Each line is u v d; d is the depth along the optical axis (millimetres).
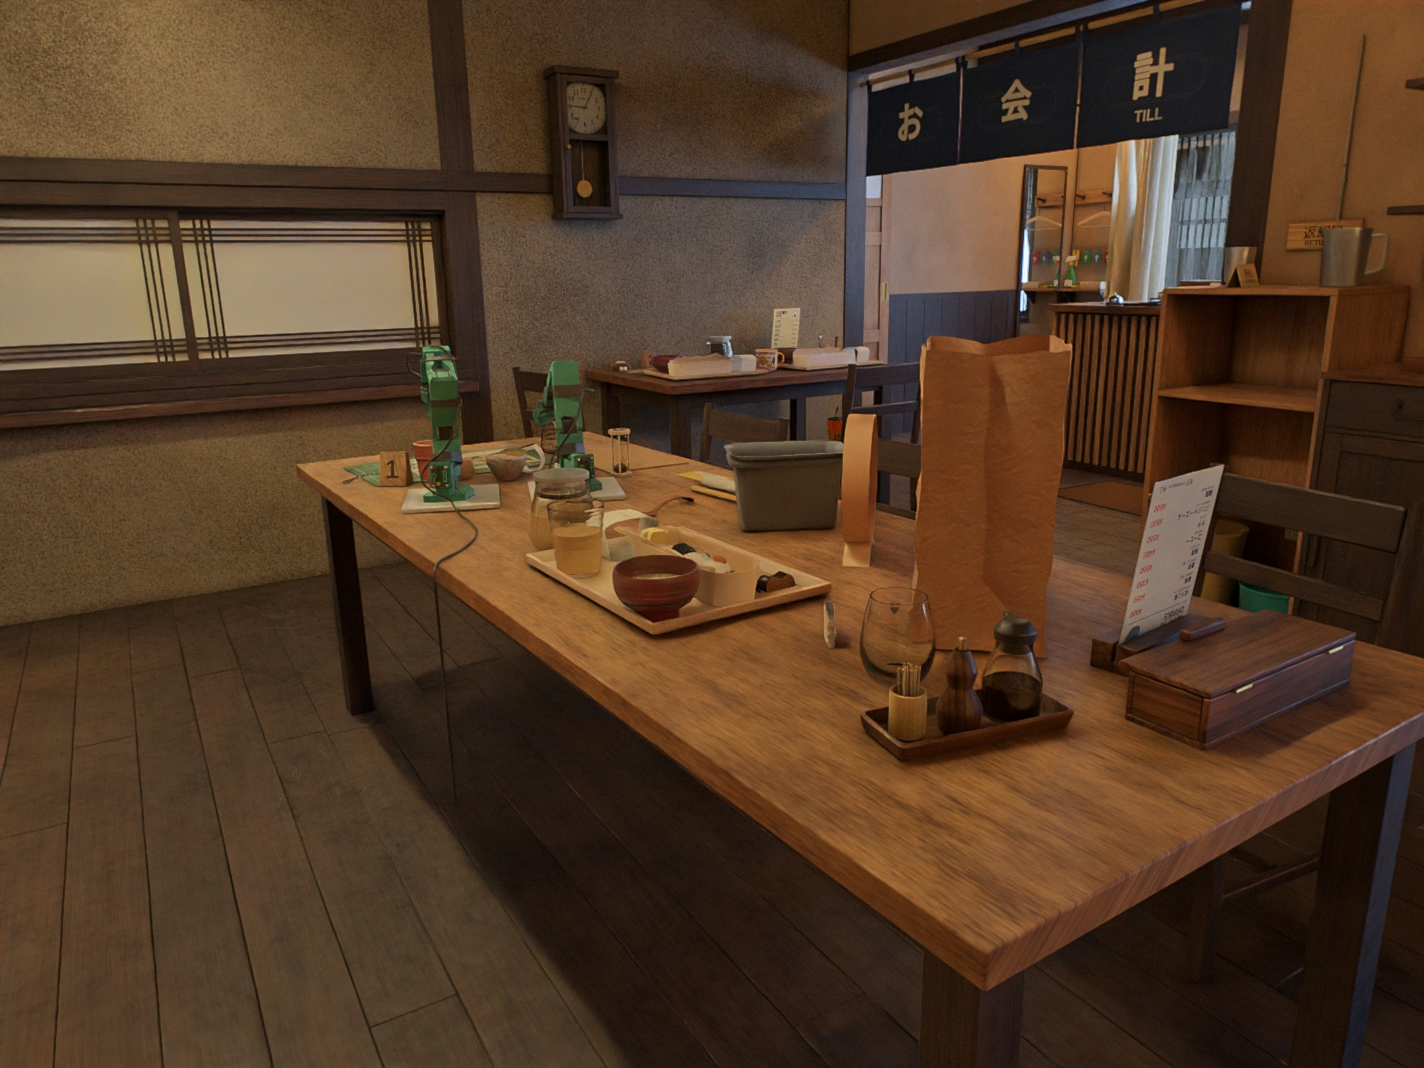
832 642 1198
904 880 744
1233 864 1857
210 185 3317
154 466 3406
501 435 4020
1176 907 1737
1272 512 1757
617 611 1306
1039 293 7051
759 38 4243
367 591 3564
